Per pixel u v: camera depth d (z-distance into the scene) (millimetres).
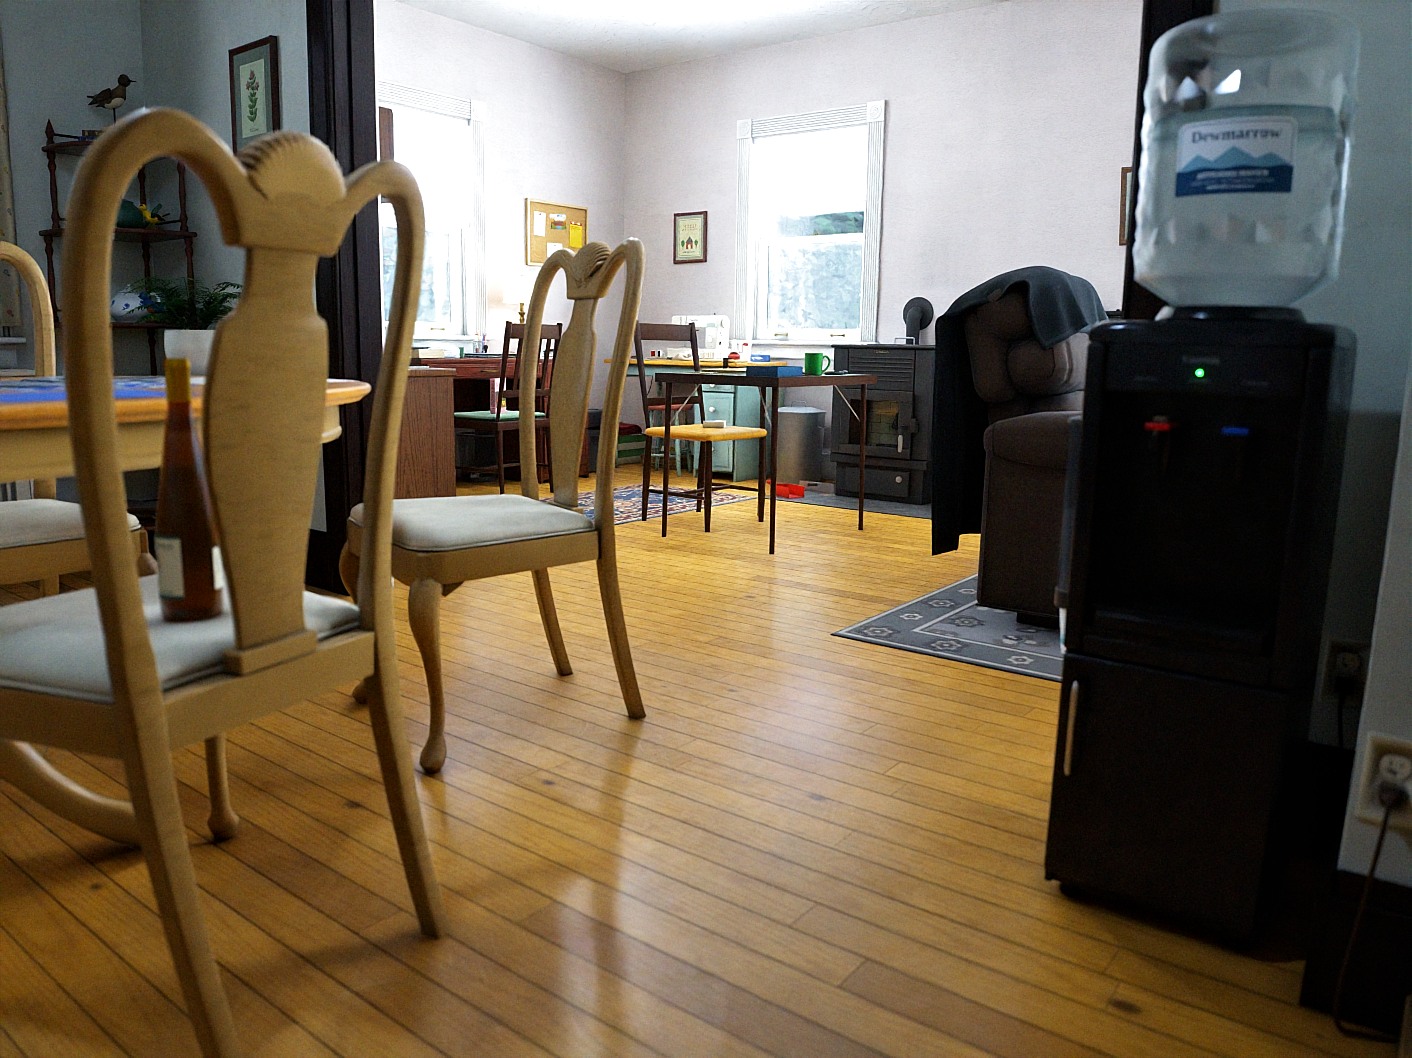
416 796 1450
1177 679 1407
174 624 1268
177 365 1243
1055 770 1534
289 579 1260
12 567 1905
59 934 1416
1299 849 1713
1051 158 5474
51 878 1565
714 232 6892
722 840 1752
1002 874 1646
